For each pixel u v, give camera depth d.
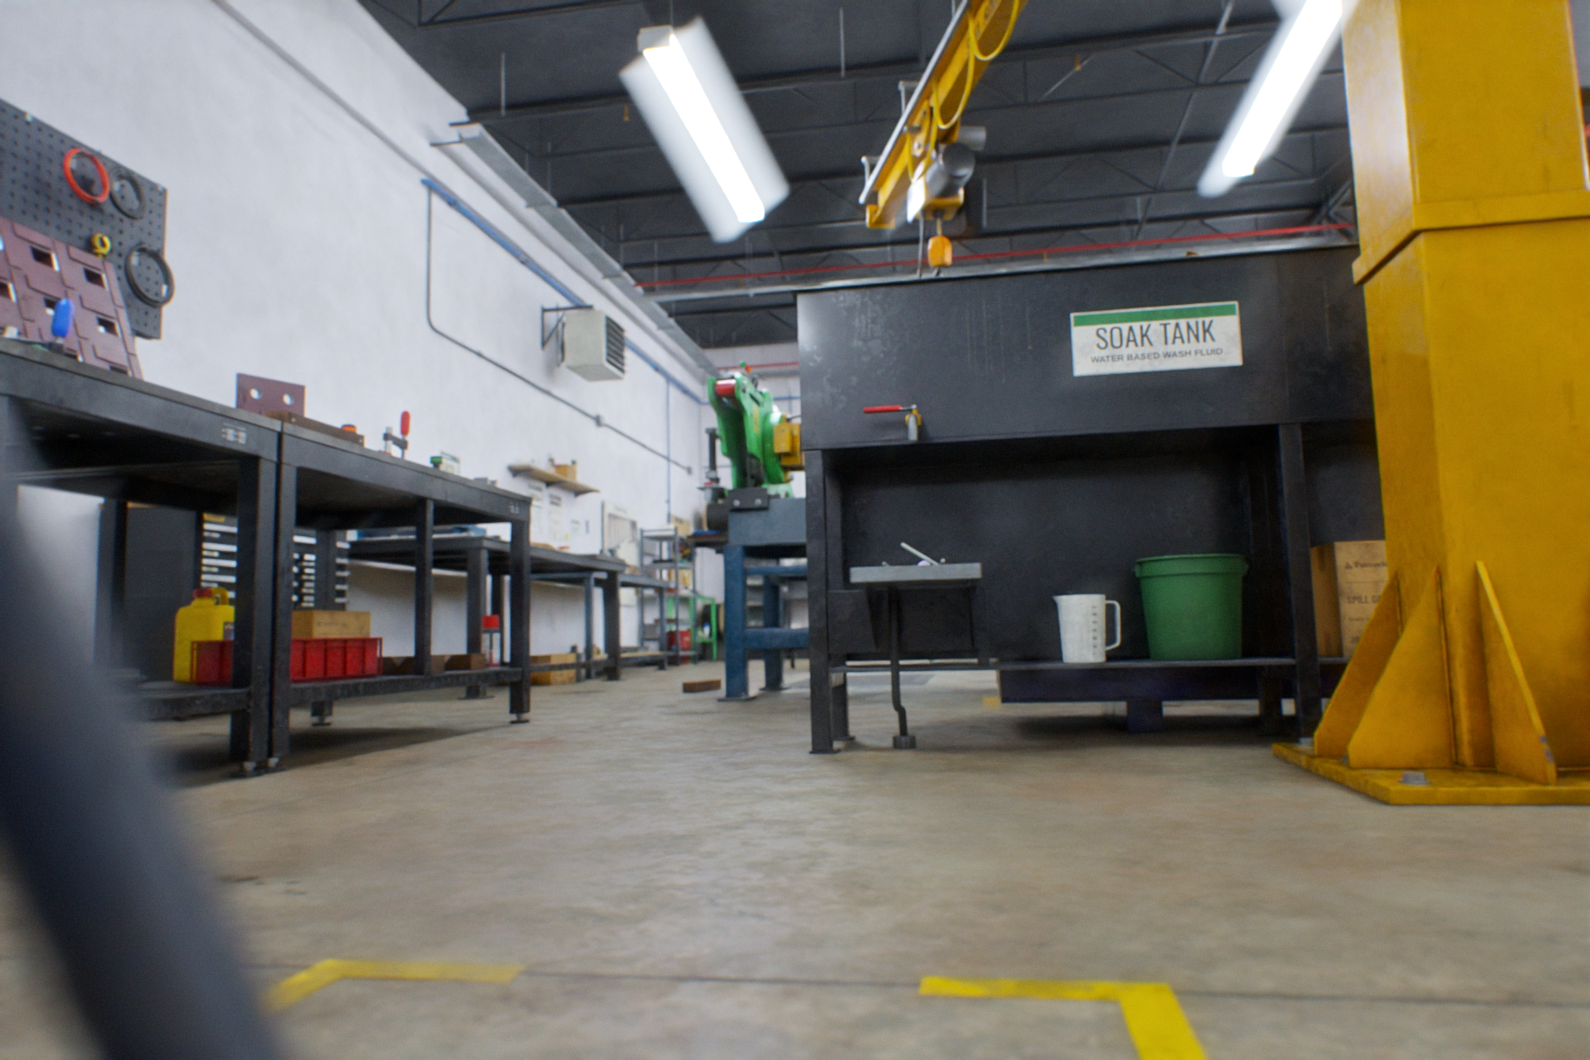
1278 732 2.802
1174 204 10.422
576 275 10.481
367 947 1.041
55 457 2.669
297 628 3.543
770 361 15.136
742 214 8.070
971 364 2.696
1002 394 2.675
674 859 1.422
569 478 9.743
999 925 1.062
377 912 1.178
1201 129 8.900
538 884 1.295
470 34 7.187
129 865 0.133
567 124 8.510
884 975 0.915
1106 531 2.980
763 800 1.920
